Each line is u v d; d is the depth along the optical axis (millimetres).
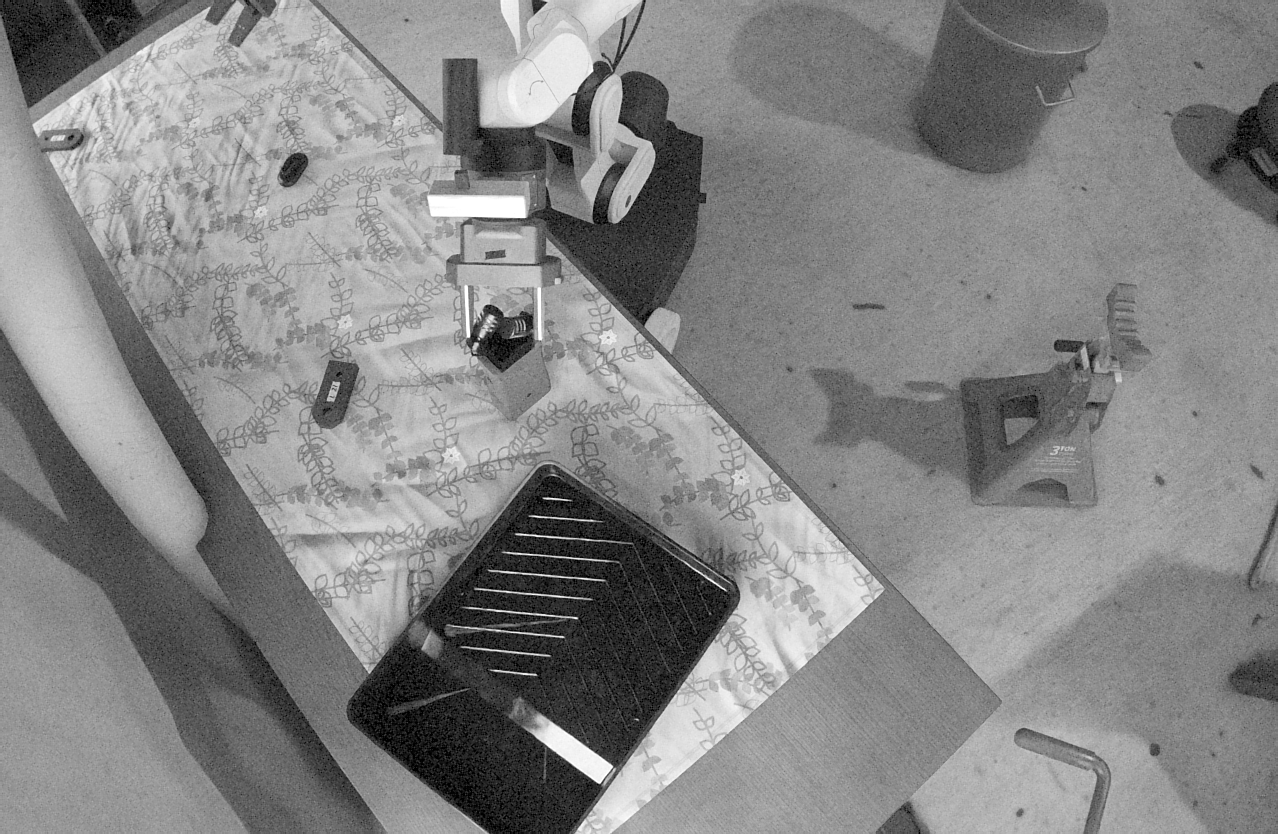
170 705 1146
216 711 1305
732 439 1120
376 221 1254
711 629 1001
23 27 2576
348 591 1048
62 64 2592
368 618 1035
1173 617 1870
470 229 924
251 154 1310
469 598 1025
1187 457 2022
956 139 2269
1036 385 1880
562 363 1162
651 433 1124
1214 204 2324
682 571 1024
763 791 958
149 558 1527
